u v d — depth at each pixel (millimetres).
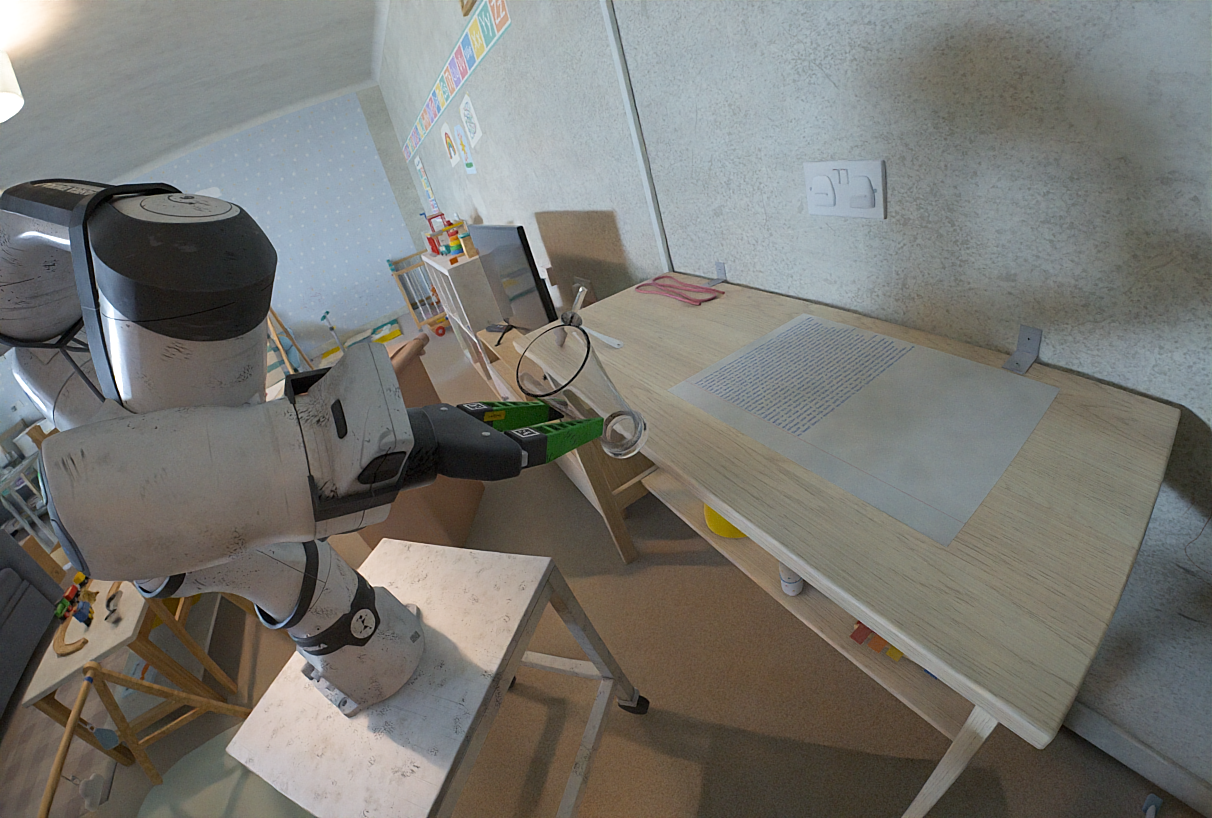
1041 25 355
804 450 494
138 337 166
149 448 154
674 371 706
